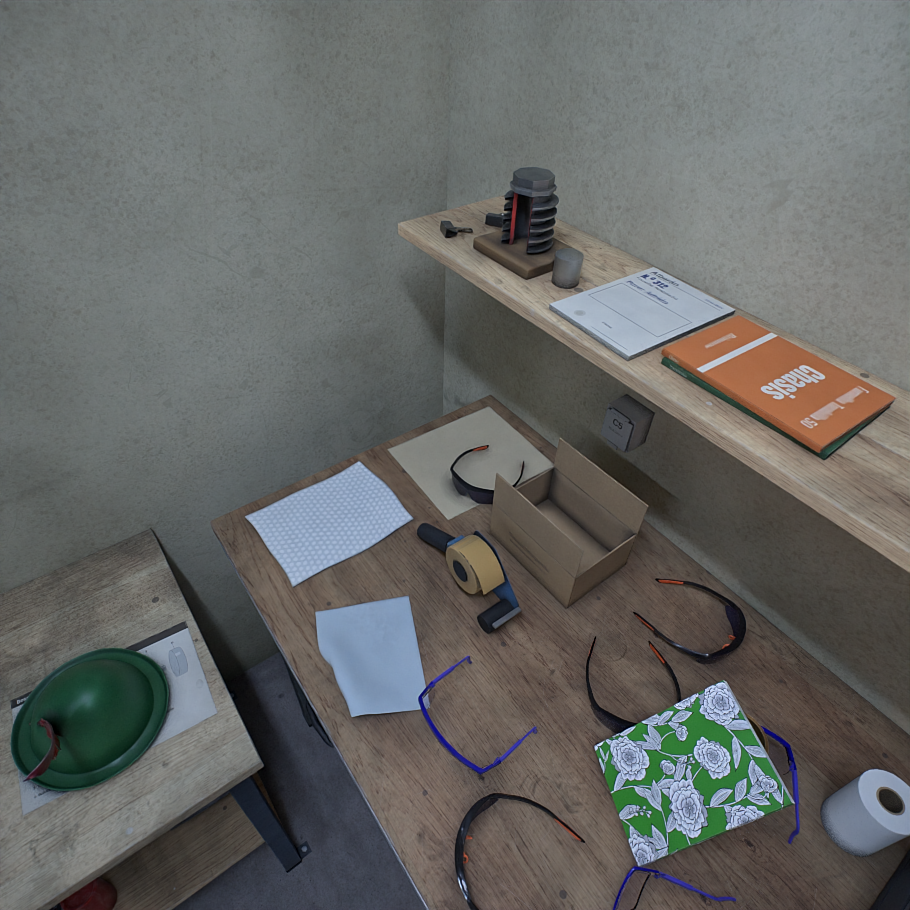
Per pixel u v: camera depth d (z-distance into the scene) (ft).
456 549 3.130
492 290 2.853
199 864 4.401
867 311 2.320
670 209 2.833
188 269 3.423
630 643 3.215
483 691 3.000
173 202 3.174
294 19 3.024
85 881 2.824
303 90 3.243
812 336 2.530
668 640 3.143
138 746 3.216
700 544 3.555
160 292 3.402
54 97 2.641
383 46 3.363
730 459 3.130
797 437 2.031
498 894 2.396
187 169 3.124
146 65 2.771
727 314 2.648
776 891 2.431
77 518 3.916
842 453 2.032
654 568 3.578
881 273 2.230
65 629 3.710
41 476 3.604
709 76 2.447
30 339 3.139
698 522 3.497
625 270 2.972
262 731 5.667
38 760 3.147
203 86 2.954
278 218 3.569
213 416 4.095
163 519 4.344
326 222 3.771
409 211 4.096
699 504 3.434
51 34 2.519
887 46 1.956
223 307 3.683
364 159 3.682
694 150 2.623
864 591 2.807
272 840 4.273
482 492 3.812
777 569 3.168
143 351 3.540
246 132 3.192
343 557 3.552
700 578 3.535
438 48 3.560
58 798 3.033
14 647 3.614
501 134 3.536
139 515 4.197
